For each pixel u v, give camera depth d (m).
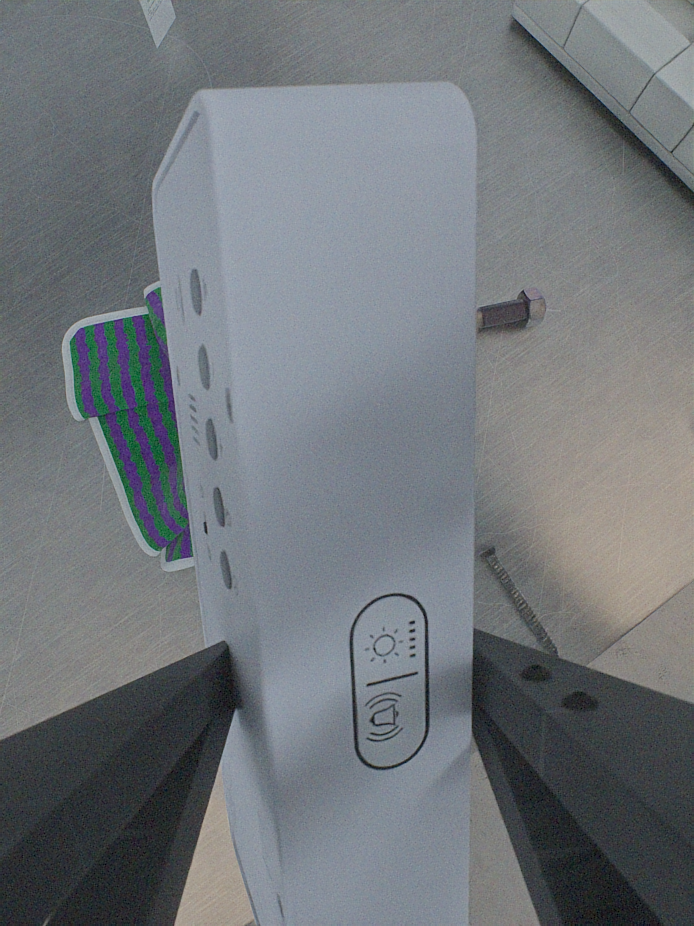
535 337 0.395
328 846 0.089
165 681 0.088
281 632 0.078
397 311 0.073
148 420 0.381
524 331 0.396
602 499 0.380
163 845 0.080
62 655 0.362
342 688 0.083
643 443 0.385
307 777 0.085
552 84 0.424
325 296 0.070
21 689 0.359
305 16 0.430
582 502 0.379
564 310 0.398
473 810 0.466
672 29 0.375
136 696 0.082
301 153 0.065
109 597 0.367
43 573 0.369
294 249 0.067
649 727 0.061
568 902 0.071
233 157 0.063
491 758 0.092
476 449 0.384
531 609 0.369
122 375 0.377
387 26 0.430
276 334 0.069
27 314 0.394
